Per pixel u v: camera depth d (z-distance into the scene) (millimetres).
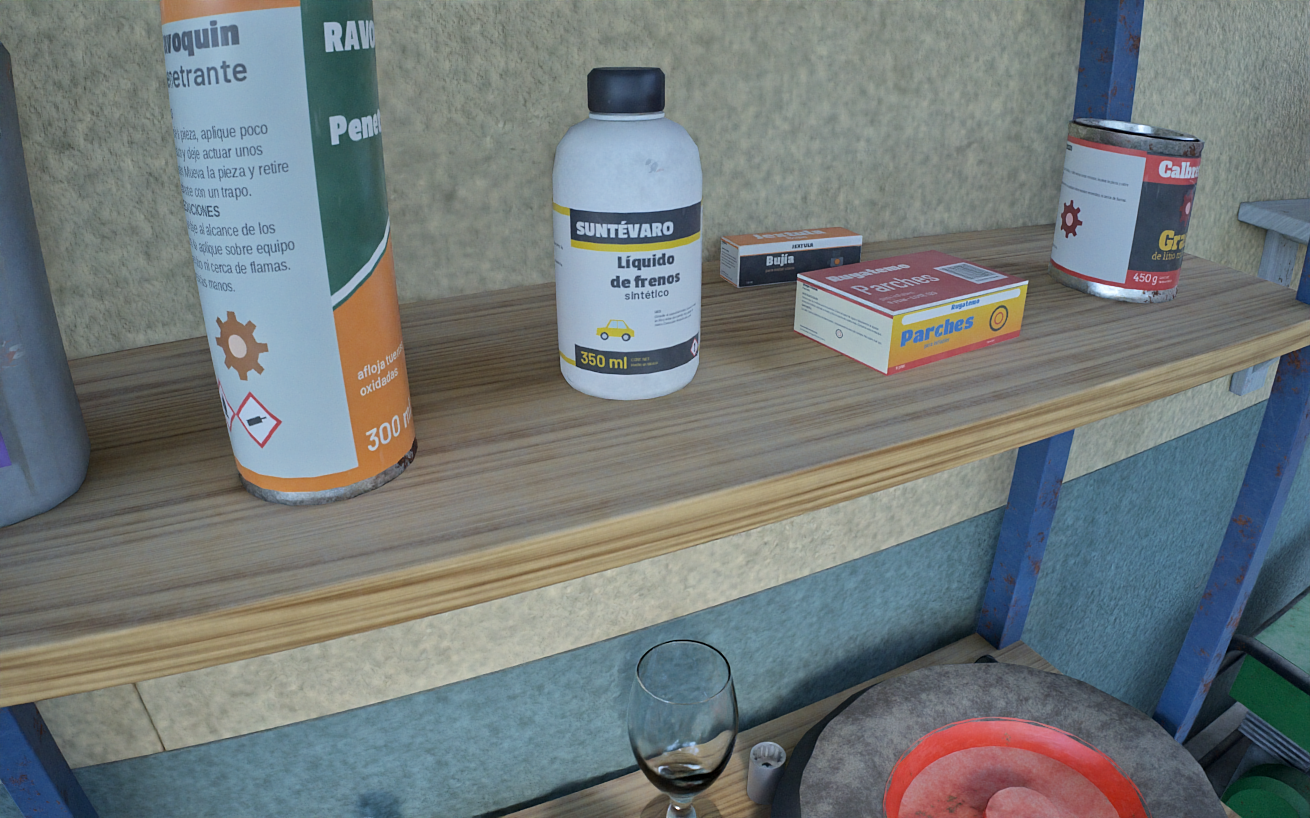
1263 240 899
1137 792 557
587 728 663
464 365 369
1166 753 578
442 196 458
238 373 241
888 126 579
